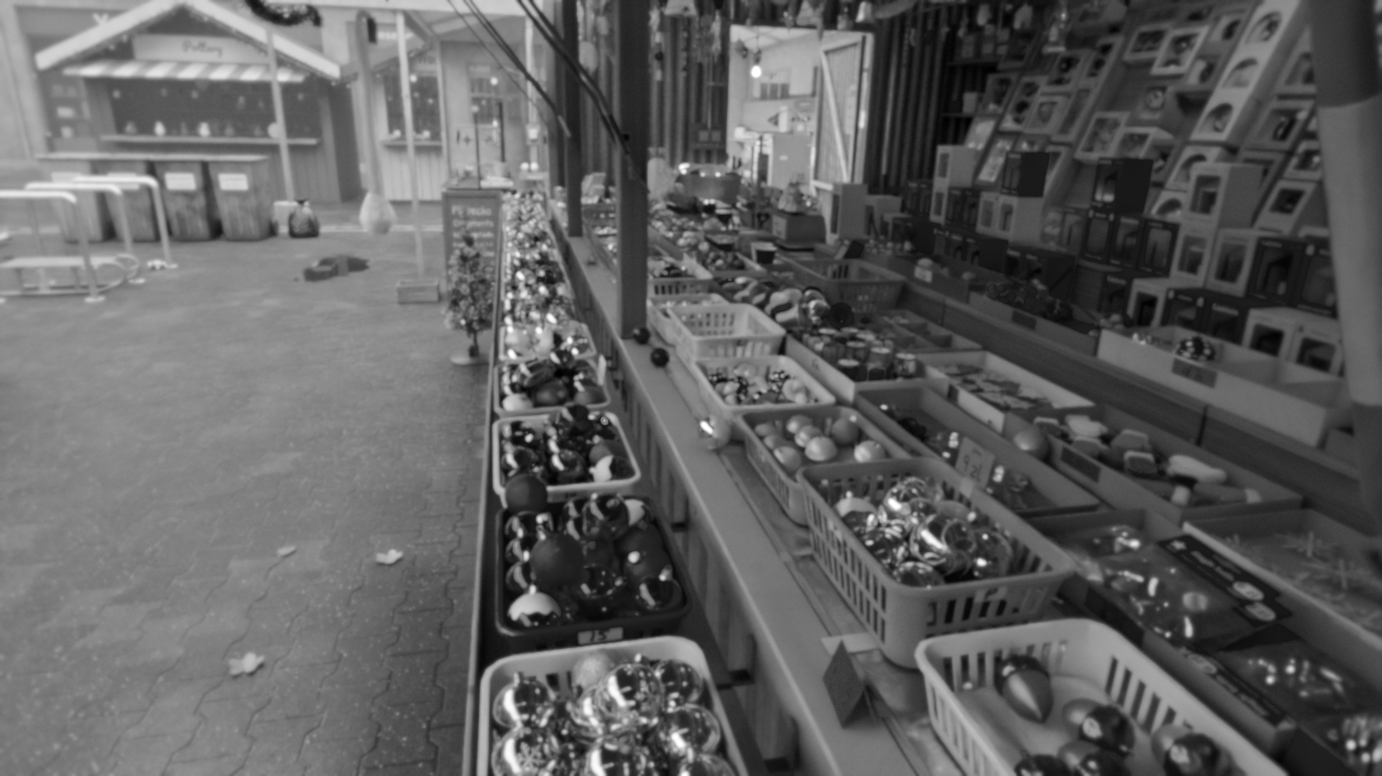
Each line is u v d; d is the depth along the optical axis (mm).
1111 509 998
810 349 1514
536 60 9507
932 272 1797
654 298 1863
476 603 791
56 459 3284
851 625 752
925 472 900
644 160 1606
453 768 1778
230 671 2069
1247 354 1188
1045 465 1026
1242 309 1213
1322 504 935
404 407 3960
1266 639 741
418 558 2616
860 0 4711
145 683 2017
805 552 878
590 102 4556
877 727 627
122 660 2099
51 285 6342
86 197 8347
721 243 2872
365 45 4047
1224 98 2826
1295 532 940
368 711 1942
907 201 2389
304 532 2759
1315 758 559
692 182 4211
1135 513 927
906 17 4815
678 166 4780
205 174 8610
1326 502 930
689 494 1055
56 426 3619
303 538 2720
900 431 1144
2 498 2947
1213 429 1078
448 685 2037
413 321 5610
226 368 4489
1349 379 216
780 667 702
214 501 2962
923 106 5002
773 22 4592
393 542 2710
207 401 3975
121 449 3394
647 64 1551
